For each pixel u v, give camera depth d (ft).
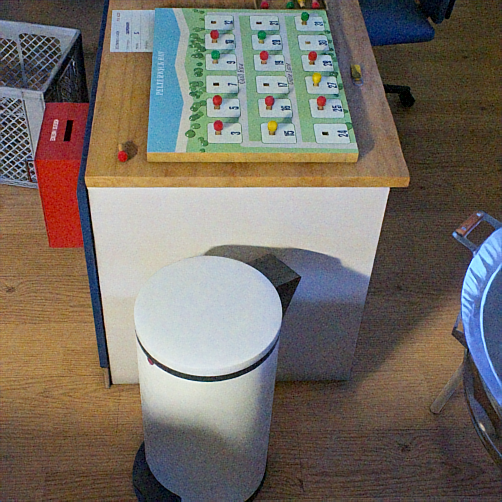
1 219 8.807
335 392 7.375
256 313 5.412
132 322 6.752
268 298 5.522
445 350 7.774
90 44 11.398
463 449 7.015
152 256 6.219
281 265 5.875
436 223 9.049
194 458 5.863
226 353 5.175
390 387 7.440
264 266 5.816
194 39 6.822
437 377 7.544
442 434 7.112
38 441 6.899
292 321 6.846
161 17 7.055
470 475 6.842
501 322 5.092
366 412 7.237
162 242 6.120
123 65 6.655
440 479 6.803
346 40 7.081
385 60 11.421
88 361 7.508
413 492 6.708
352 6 7.512
